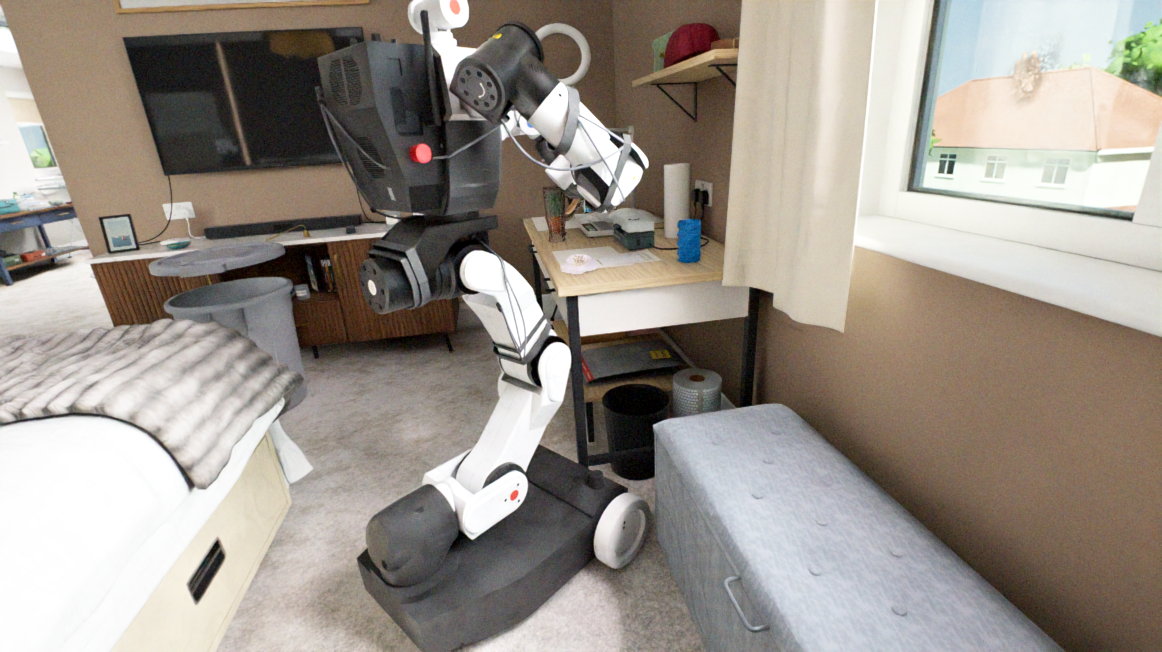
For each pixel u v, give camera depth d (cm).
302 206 290.9
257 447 150.4
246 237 272.5
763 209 135.9
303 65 258.0
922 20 110.2
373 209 107.3
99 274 242.4
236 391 120.5
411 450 203.3
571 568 134.3
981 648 69.7
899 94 118.9
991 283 79.6
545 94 87.7
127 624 87.2
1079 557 73.9
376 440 211.5
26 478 73.4
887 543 88.7
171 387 103.8
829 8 95.7
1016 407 81.4
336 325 271.9
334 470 193.1
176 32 252.6
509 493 129.6
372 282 101.6
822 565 85.2
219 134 261.2
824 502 98.4
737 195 137.1
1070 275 75.1
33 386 98.4
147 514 86.5
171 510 96.1
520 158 304.2
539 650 120.7
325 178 288.3
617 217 184.4
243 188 282.1
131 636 93.8
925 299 97.2
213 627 118.8
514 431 133.3
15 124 625.3
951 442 94.9
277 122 264.4
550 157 145.1
